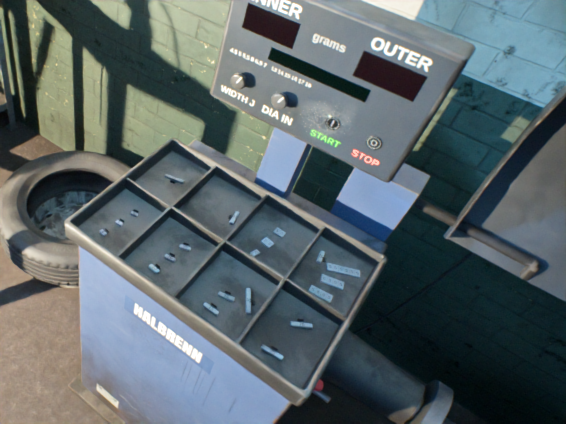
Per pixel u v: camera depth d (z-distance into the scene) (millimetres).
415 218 1493
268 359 920
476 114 1224
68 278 1769
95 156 2062
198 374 1093
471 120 1239
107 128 2202
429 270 1564
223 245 1062
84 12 1887
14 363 1765
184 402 1230
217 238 1067
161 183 1207
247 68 1009
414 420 1001
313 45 895
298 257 1088
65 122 2388
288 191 1198
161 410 1362
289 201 1219
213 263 1057
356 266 1085
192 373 1110
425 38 786
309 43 898
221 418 1145
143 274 980
